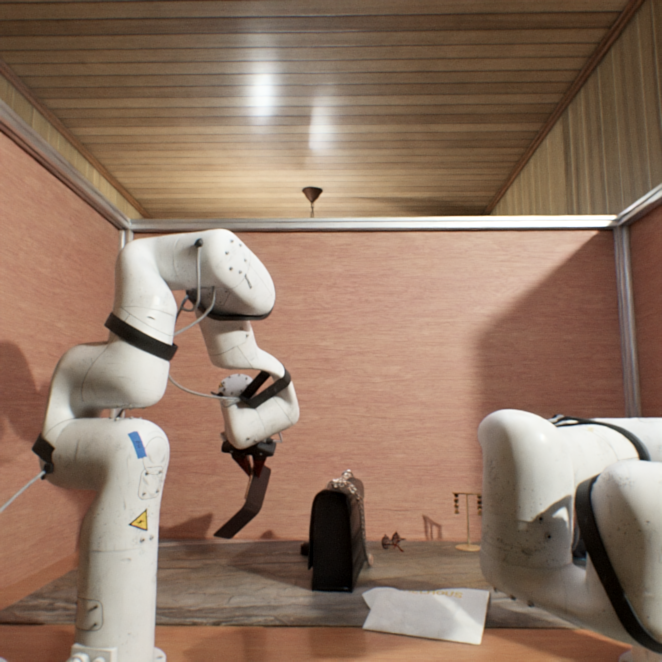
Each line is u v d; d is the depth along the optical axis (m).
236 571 1.224
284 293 1.679
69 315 1.376
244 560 1.318
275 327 1.666
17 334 1.156
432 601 0.940
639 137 2.164
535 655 0.799
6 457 1.117
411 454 1.610
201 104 2.895
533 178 3.362
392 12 2.236
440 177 3.773
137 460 0.737
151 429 0.765
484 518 0.579
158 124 3.093
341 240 1.696
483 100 2.856
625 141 2.271
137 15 2.254
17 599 1.042
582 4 2.191
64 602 1.019
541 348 1.641
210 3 2.188
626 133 2.262
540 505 0.541
